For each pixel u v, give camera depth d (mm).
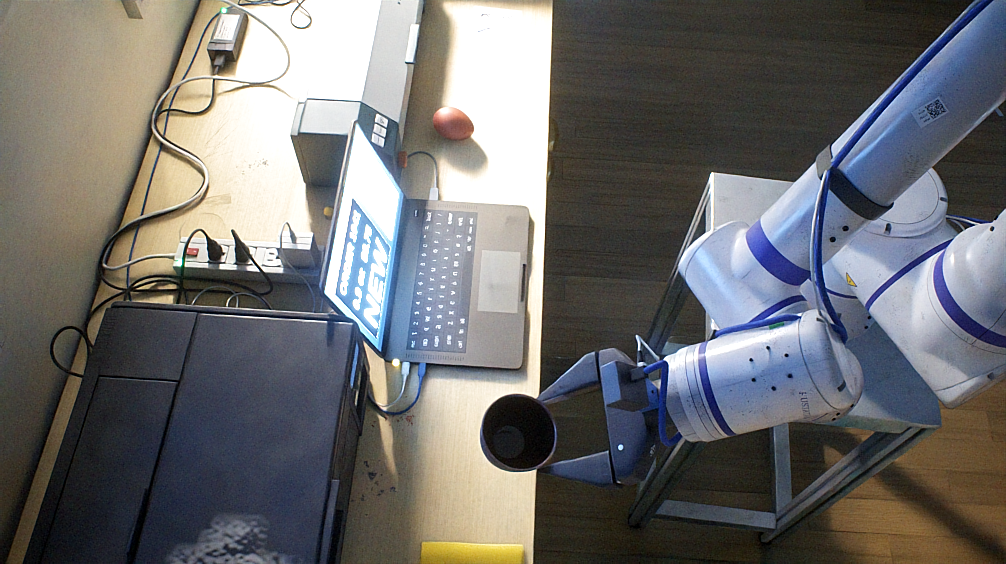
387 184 1369
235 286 1362
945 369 1038
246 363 1087
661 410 786
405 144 1525
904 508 1989
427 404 1267
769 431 1969
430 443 1235
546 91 1602
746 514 1833
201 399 1060
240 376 1077
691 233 1592
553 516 1958
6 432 1133
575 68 2703
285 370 1084
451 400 1271
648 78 2690
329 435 1040
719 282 937
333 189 1468
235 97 1573
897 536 1953
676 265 1720
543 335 2202
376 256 1298
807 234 865
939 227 1079
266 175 1480
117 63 1390
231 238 1410
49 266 1220
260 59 1625
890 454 1361
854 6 2900
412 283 1363
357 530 1167
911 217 1079
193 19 1704
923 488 2015
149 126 1531
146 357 1089
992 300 942
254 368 1084
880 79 2721
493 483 1207
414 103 1577
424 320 1328
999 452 2067
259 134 1528
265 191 1462
